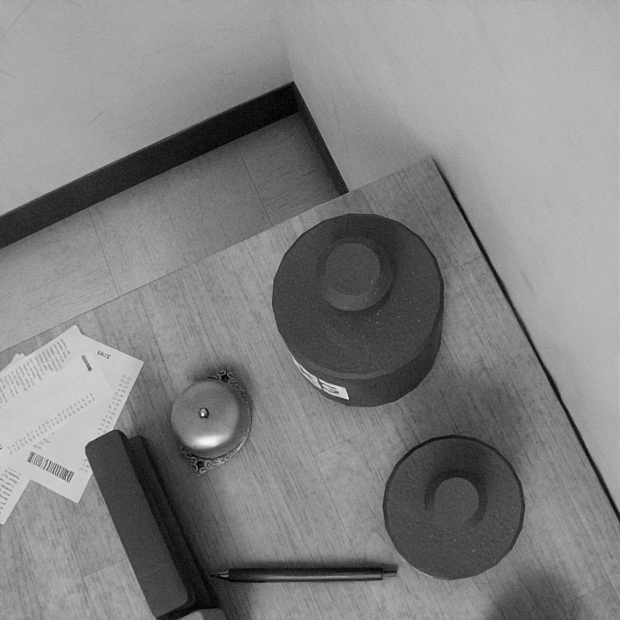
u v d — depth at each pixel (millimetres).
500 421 686
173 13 1279
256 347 727
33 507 707
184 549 660
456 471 569
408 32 673
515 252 653
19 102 1308
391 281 587
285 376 717
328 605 658
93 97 1375
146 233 1617
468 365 703
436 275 624
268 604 663
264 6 1351
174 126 1542
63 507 704
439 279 623
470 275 725
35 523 702
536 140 505
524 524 660
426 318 615
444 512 557
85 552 691
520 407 688
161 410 720
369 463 688
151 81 1402
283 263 640
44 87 1303
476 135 620
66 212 1629
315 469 691
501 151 579
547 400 687
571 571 645
